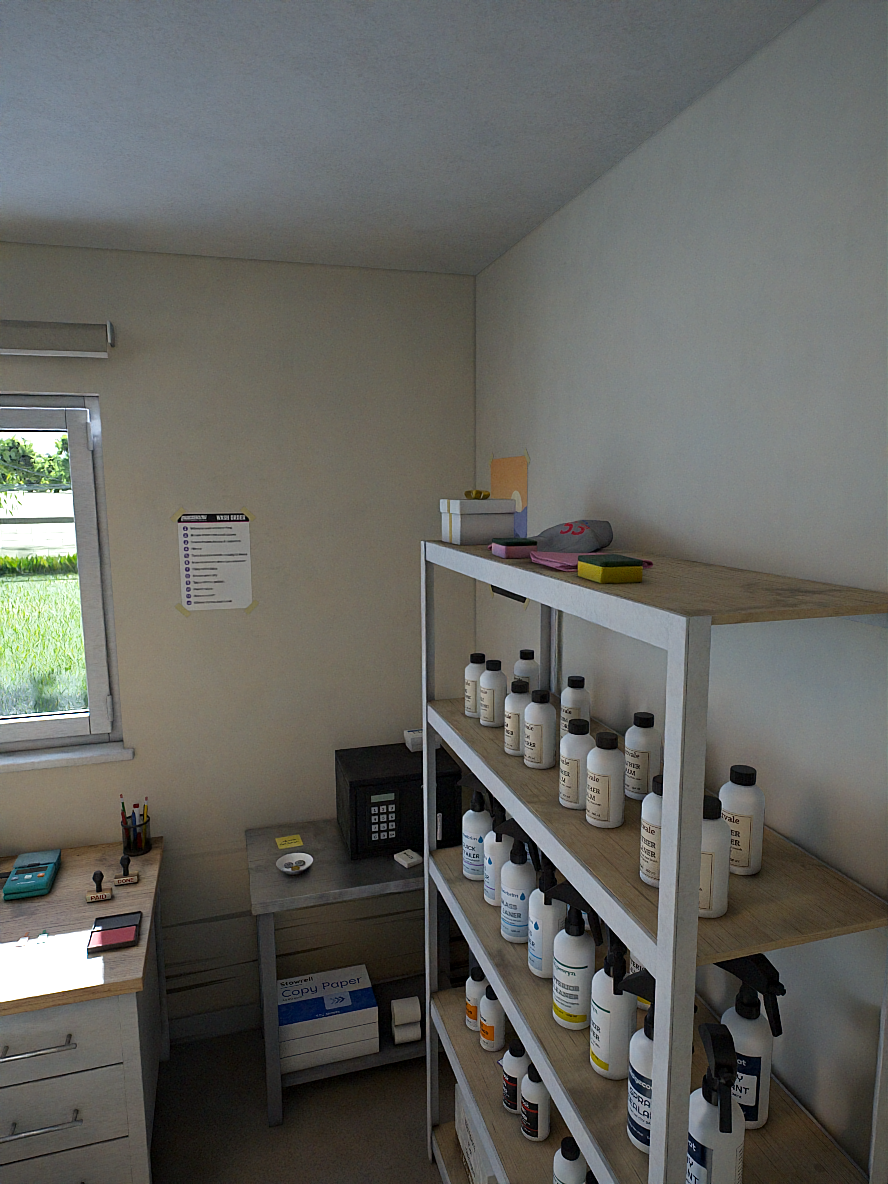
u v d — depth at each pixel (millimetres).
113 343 2158
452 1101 2273
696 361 1356
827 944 1122
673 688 831
